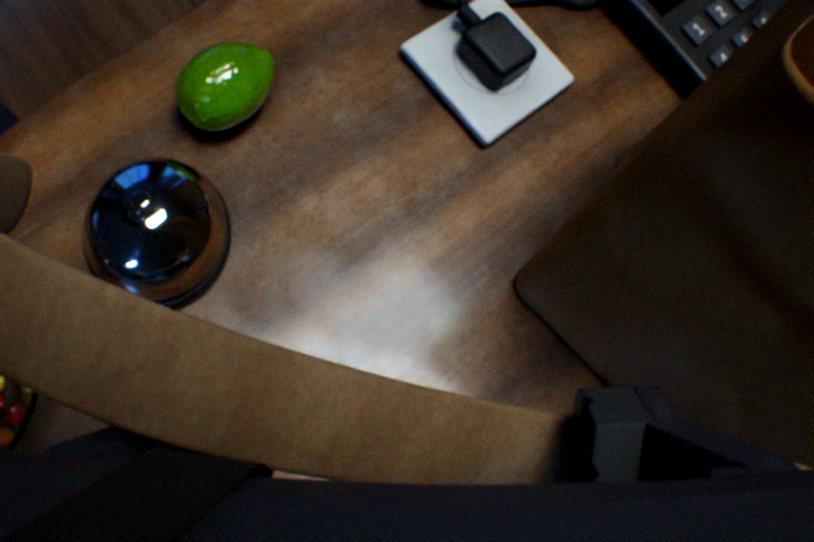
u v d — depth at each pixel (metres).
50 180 0.396
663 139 0.319
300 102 0.435
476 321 0.415
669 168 0.250
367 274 0.413
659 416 0.107
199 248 0.364
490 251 0.428
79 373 0.085
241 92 0.386
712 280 0.274
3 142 0.397
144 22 1.441
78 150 0.404
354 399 0.098
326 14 0.455
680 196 0.253
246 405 0.091
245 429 0.092
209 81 0.379
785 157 0.202
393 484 0.074
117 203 0.351
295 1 0.454
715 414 0.342
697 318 0.300
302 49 0.445
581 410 0.117
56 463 0.074
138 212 0.341
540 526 0.064
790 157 0.200
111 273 0.356
